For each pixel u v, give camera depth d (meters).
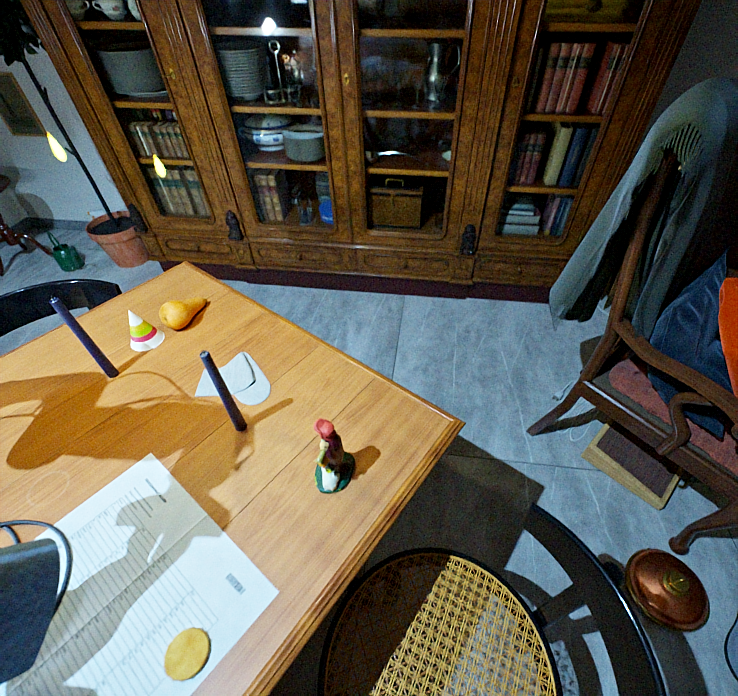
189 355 0.863
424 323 2.039
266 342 0.890
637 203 0.935
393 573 0.832
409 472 0.670
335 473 0.642
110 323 0.938
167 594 0.546
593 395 1.240
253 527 0.609
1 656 0.422
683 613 1.096
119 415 0.755
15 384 0.810
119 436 0.722
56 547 0.465
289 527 0.608
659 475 1.393
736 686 1.042
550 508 1.372
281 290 2.239
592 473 1.461
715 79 0.766
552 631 1.128
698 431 1.077
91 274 2.360
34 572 0.438
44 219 2.695
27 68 1.738
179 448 0.705
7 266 2.424
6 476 0.670
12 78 2.049
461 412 1.653
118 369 0.836
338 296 2.198
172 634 0.515
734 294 0.959
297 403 0.772
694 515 1.352
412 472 0.670
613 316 1.051
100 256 2.495
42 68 2.012
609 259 1.052
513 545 1.289
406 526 1.333
